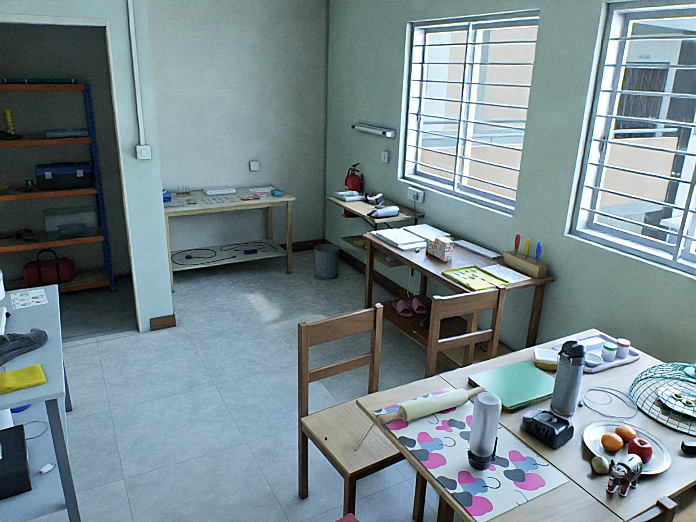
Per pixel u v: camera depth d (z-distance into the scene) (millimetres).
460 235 3781
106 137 4462
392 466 2616
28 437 2431
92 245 4677
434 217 4019
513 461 1576
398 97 4215
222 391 3183
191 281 4797
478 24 3494
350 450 2052
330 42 5072
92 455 2620
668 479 1517
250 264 5255
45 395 1841
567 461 1583
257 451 2691
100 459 2596
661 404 1873
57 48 4097
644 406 1860
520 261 3153
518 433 1704
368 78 4566
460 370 2061
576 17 2721
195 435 2793
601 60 2686
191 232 5069
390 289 4702
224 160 5005
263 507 2345
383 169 4556
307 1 4908
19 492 2103
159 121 4623
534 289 3236
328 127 5351
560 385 1766
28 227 4389
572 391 1754
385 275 4767
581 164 2870
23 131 4161
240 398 3121
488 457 1510
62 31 4078
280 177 5329
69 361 3446
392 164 4423
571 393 1756
